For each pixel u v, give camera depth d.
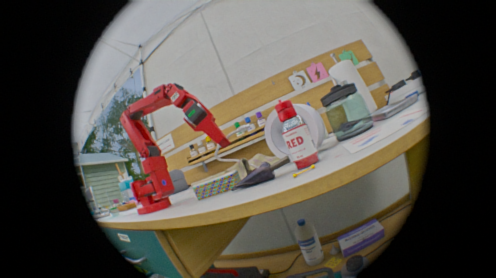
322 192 0.144
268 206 0.160
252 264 0.788
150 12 1.168
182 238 0.253
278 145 0.337
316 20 0.938
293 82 0.770
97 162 4.466
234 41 1.116
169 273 0.217
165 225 0.204
